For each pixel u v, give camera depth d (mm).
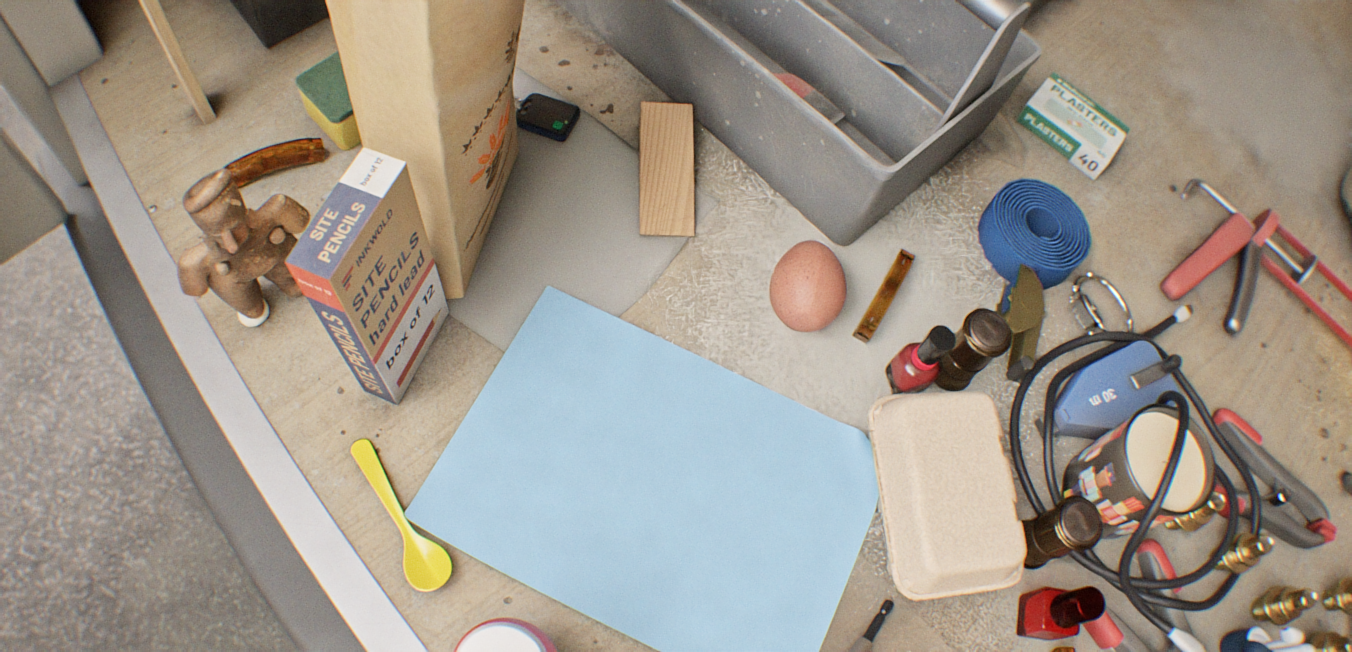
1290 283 685
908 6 742
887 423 549
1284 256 697
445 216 535
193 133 680
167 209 640
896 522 525
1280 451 626
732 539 556
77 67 703
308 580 662
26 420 1118
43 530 1044
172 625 1012
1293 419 643
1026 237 662
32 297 1218
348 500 545
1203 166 780
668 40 678
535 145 701
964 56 726
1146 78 835
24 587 1000
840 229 656
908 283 668
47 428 1118
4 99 1414
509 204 670
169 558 1055
